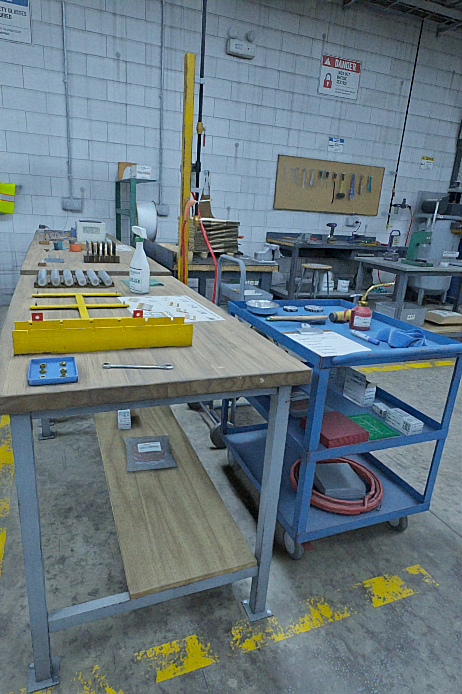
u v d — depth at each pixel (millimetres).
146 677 1184
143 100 4769
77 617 1137
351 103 5670
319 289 5974
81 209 4878
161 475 1700
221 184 5372
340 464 1882
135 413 2179
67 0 4254
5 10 4103
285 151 5542
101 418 2106
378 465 1968
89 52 4452
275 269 2994
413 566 1625
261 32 4998
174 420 2136
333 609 1426
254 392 1122
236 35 4830
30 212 4702
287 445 2102
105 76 4568
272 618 1380
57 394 888
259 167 5482
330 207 6000
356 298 4269
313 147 5665
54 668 1185
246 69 5063
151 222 4202
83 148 4699
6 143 4432
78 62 4443
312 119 5543
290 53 5190
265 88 5209
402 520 1748
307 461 1386
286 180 5640
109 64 4548
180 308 1652
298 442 1430
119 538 1370
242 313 1799
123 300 1717
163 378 987
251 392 1119
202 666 1222
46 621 1099
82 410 966
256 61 5076
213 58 4897
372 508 1672
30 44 4252
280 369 1093
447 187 6667
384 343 1583
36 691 1131
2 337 1187
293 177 5663
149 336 1175
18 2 4120
